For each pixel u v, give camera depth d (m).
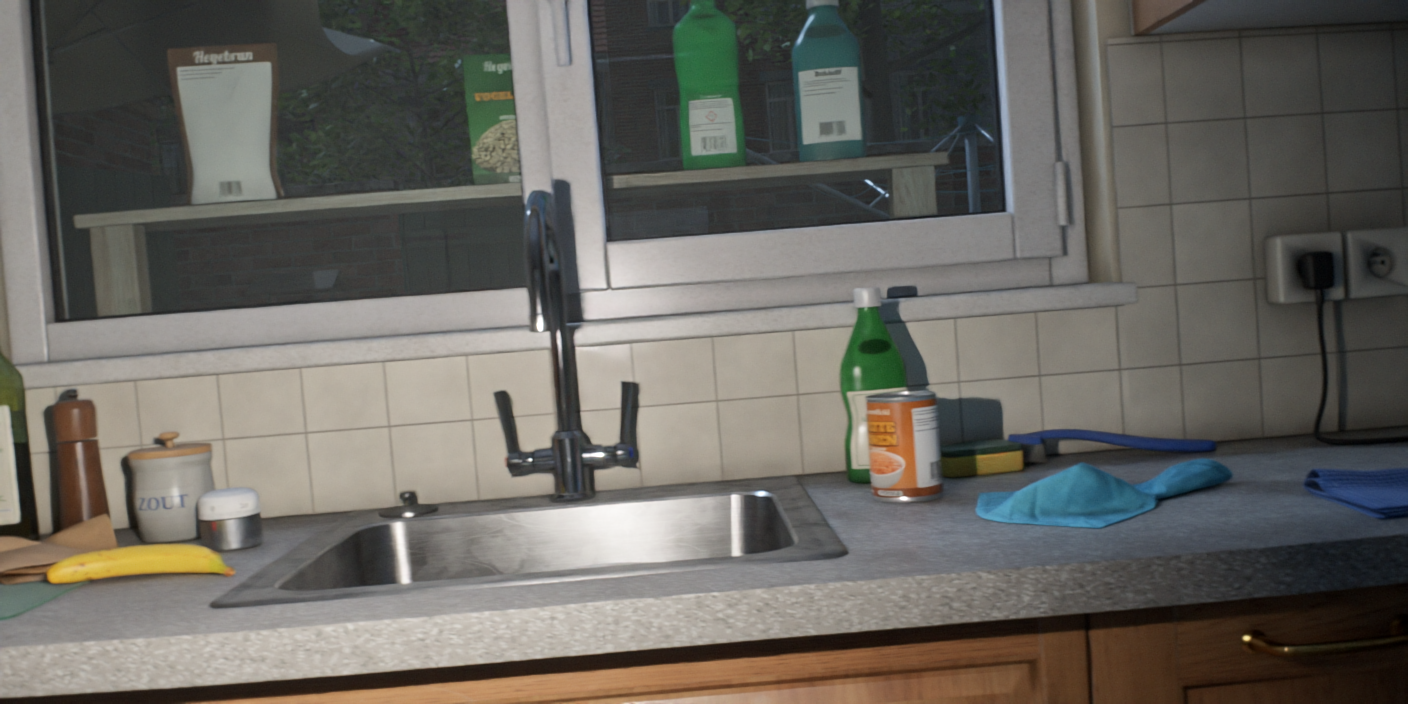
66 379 1.584
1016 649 1.056
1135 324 1.627
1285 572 1.019
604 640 1.004
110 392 1.589
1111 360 1.628
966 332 1.620
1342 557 1.020
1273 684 1.073
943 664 1.056
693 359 1.610
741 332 1.609
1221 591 1.018
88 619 1.075
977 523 1.211
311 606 1.068
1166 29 1.578
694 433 1.615
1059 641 1.057
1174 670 1.061
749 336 1.611
